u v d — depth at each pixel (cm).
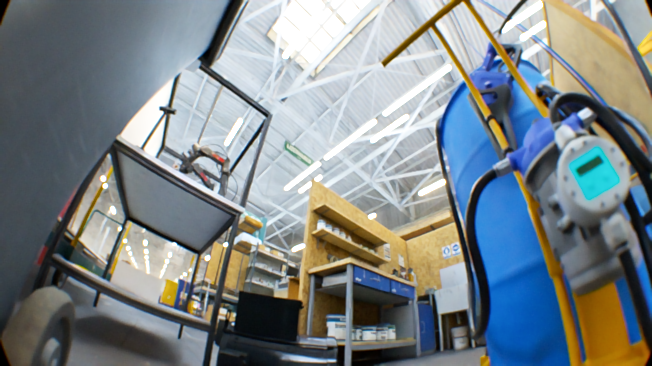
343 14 694.7
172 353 86.9
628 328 11.3
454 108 65.8
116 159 85.9
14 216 7.7
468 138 56.2
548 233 24.2
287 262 522.8
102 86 16.7
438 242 381.9
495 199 43.4
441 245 374.4
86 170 20.2
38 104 8.1
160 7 19.4
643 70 11.0
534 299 28.1
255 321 63.7
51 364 10.3
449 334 281.5
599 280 12.0
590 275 13.1
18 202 8.1
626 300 13.2
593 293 16.5
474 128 54.1
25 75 5.8
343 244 272.9
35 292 11.1
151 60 25.5
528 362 24.9
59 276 72.7
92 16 10.0
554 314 23.4
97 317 79.5
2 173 5.7
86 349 36.1
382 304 283.1
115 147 76.3
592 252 13.4
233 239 108.2
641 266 12.9
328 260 259.3
